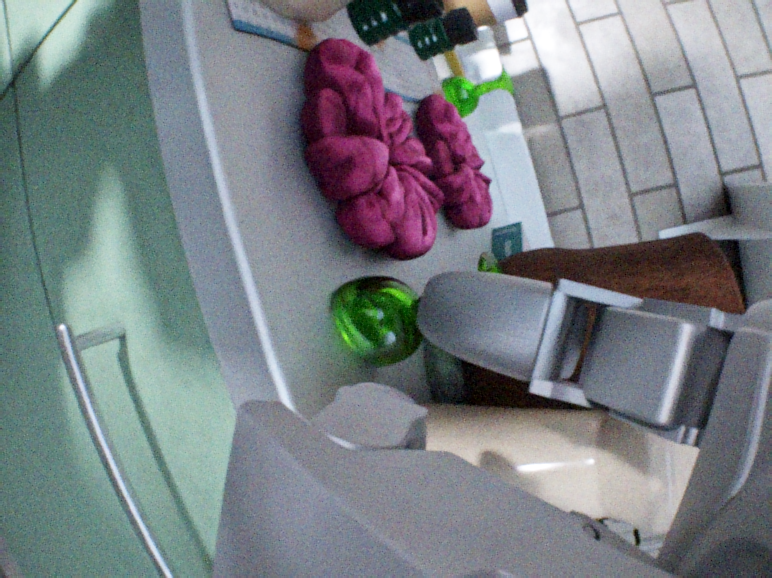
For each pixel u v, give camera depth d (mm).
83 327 241
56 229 236
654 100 505
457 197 337
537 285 105
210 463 217
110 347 232
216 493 221
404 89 331
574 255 255
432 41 368
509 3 368
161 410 224
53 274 246
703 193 506
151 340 214
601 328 93
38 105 226
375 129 215
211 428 210
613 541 98
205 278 161
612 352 89
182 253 193
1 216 272
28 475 362
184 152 153
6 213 267
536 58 549
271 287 163
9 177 257
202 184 153
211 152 149
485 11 379
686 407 76
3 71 243
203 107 148
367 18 263
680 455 146
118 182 203
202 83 147
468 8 379
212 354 198
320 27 229
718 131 480
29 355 288
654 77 497
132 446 246
